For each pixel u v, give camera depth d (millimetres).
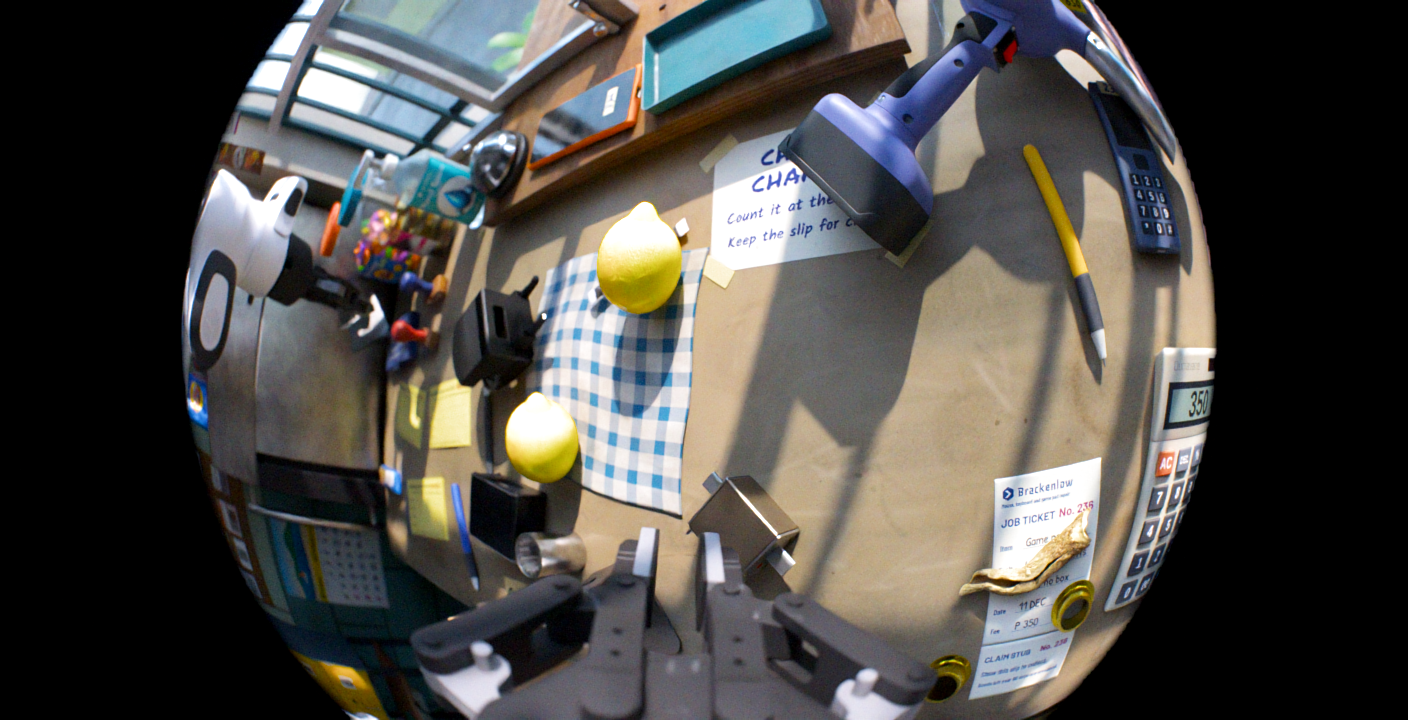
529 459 372
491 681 85
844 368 295
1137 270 185
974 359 247
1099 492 183
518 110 561
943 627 221
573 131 449
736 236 359
